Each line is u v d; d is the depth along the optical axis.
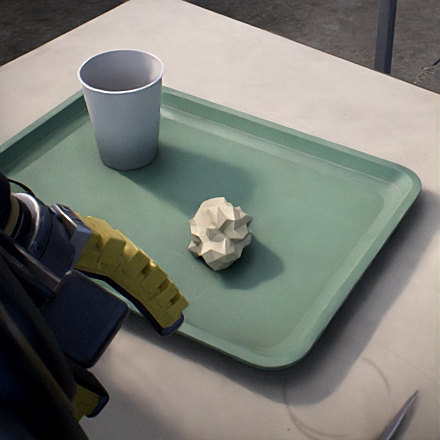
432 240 0.817
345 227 0.821
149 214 0.825
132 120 0.841
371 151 0.926
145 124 0.853
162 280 0.424
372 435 0.644
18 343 0.094
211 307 0.734
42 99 0.980
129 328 0.718
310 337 0.688
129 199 0.842
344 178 0.880
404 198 0.831
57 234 0.378
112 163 0.874
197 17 1.148
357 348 0.710
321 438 0.641
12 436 0.083
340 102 0.999
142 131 0.856
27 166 0.876
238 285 0.756
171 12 1.156
